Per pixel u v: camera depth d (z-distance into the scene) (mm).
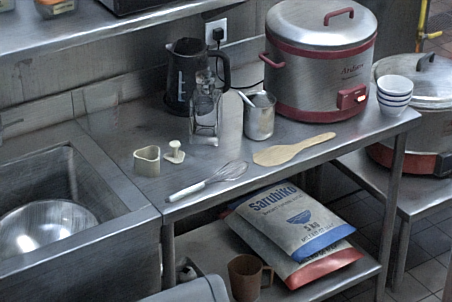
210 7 2381
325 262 3051
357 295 3293
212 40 2897
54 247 2229
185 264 3130
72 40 2186
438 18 5326
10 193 2621
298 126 2719
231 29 2959
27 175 2623
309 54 2583
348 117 2734
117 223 2311
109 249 2305
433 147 3111
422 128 3065
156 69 2837
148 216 2336
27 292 2217
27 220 2590
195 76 2698
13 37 2171
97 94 2753
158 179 2478
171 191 2430
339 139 2658
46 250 2219
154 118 2753
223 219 3277
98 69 2732
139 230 2322
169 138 2657
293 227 3076
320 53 2574
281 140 2651
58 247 2229
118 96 2804
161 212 2352
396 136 2843
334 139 2658
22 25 2228
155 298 2077
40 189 2676
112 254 2320
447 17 5336
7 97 2599
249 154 2587
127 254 2352
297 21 2630
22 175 2613
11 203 2641
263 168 2526
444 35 5133
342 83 2648
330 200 3746
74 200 2760
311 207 3174
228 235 3273
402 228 3121
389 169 3264
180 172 2507
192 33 2872
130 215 2339
